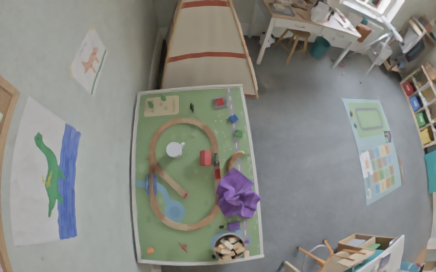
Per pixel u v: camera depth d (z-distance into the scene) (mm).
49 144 384
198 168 1052
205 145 1105
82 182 541
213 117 1176
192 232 907
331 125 1669
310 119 1688
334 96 1816
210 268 1165
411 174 1403
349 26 1338
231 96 1238
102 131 749
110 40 786
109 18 729
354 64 2087
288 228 1296
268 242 1254
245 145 1109
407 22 1158
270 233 1285
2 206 154
